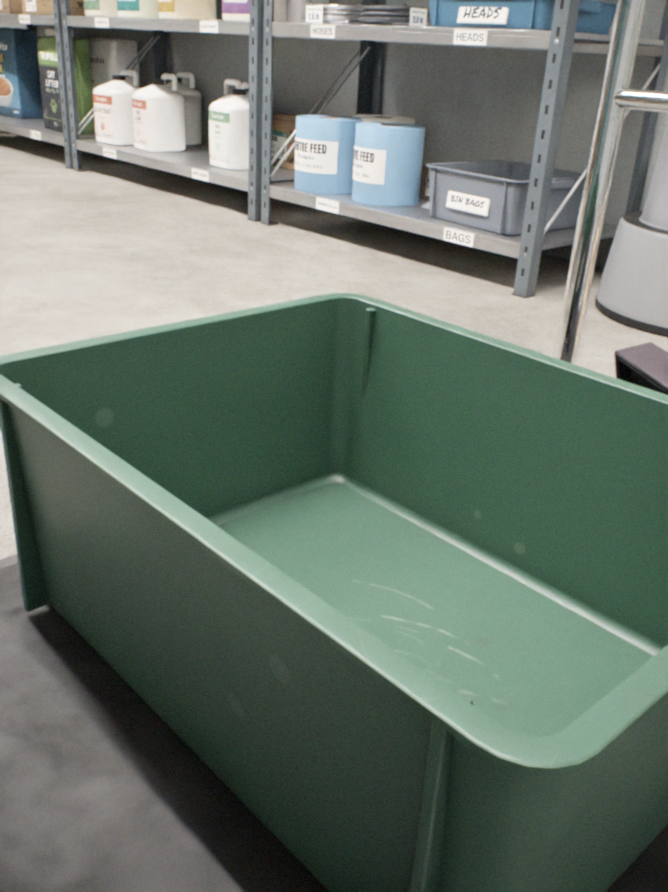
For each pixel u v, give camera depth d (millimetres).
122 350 556
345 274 2095
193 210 2768
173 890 373
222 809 414
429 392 635
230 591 347
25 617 541
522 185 1958
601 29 1975
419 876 291
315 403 690
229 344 614
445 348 616
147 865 384
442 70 2536
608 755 281
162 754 444
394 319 648
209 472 635
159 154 3081
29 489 501
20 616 542
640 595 537
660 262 1726
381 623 546
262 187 2574
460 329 610
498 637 539
